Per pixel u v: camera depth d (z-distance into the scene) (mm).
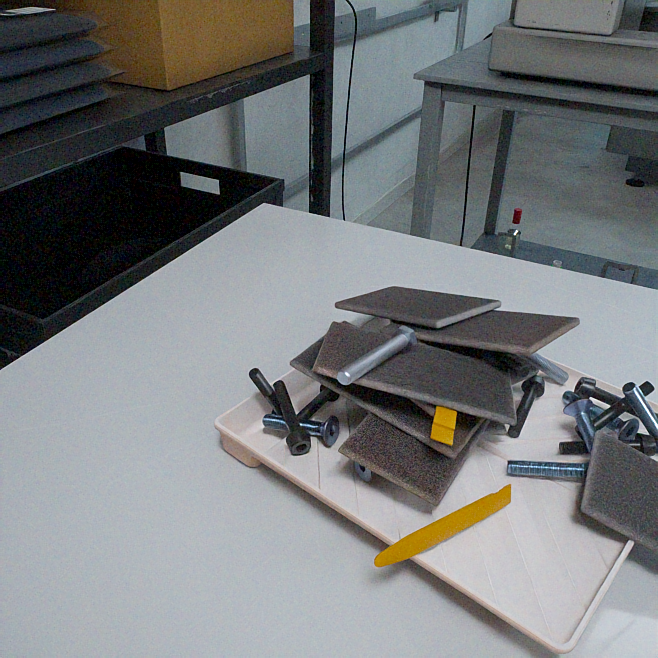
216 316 735
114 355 668
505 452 533
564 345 703
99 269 1277
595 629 427
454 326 564
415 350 529
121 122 826
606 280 828
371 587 449
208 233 1103
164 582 448
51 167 751
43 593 439
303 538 482
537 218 2979
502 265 856
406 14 2604
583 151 3815
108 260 1309
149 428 578
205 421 587
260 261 849
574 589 422
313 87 1263
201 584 448
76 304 876
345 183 2602
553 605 413
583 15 1260
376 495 490
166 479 528
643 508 459
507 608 411
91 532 482
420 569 462
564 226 2911
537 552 448
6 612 427
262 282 803
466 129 3865
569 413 531
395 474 460
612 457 486
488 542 455
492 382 508
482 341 518
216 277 810
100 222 1427
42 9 814
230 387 629
